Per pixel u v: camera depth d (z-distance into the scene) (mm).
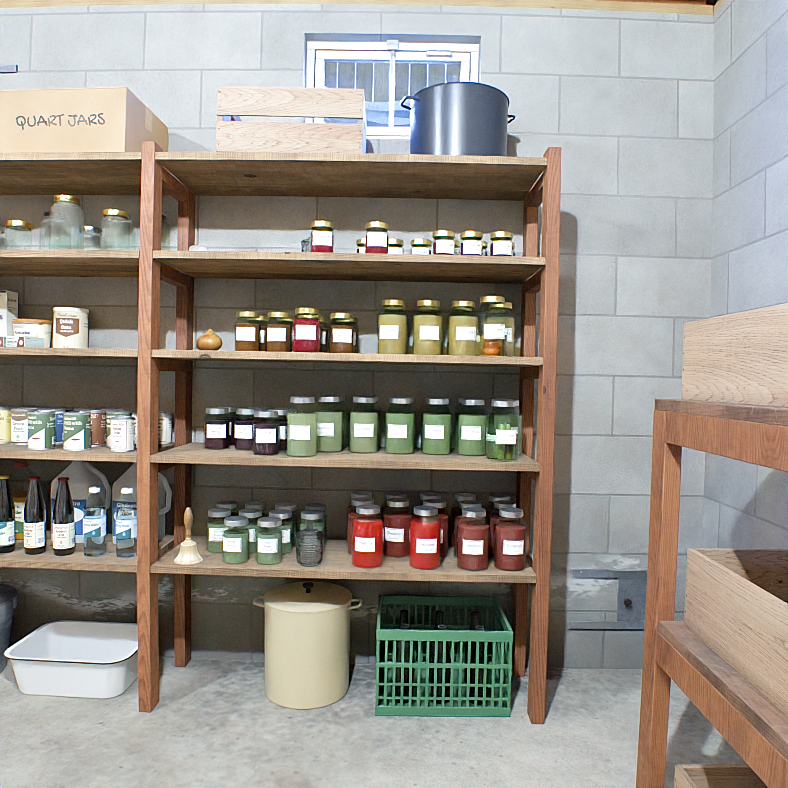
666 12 2058
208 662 2109
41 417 1794
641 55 2059
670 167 2069
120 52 2075
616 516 2105
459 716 1799
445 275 1943
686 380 1267
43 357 2027
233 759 1567
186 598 2072
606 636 2117
